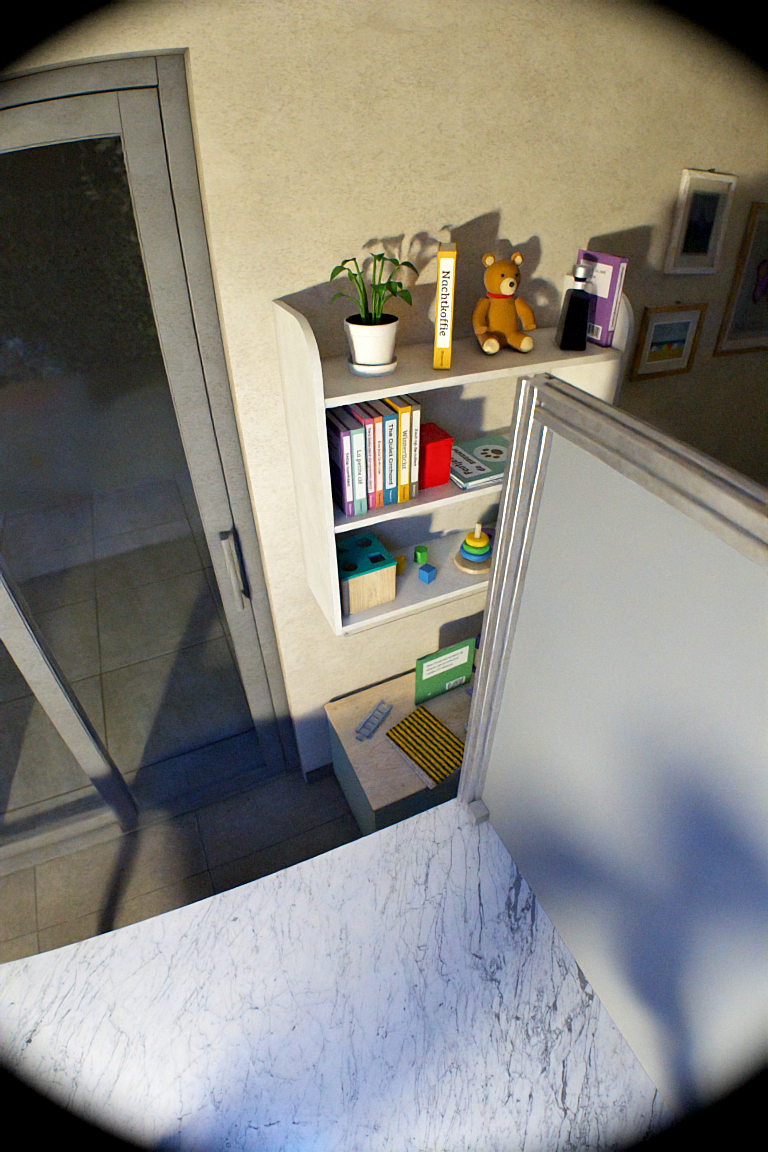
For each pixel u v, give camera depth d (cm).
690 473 46.8
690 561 54.0
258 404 118.1
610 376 128.3
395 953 100.8
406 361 115.5
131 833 191.4
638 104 112.7
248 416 118.6
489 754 112.4
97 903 170.9
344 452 109.1
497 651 91.7
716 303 159.3
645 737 66.7
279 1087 82.4
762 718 49.8
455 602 185.8
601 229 128.5
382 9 83.8
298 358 100.2
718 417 191.8
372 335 102.0
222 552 143.6
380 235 108.5
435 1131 76.9
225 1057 85.9
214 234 95.8
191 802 197.6
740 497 43.5
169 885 177.3
